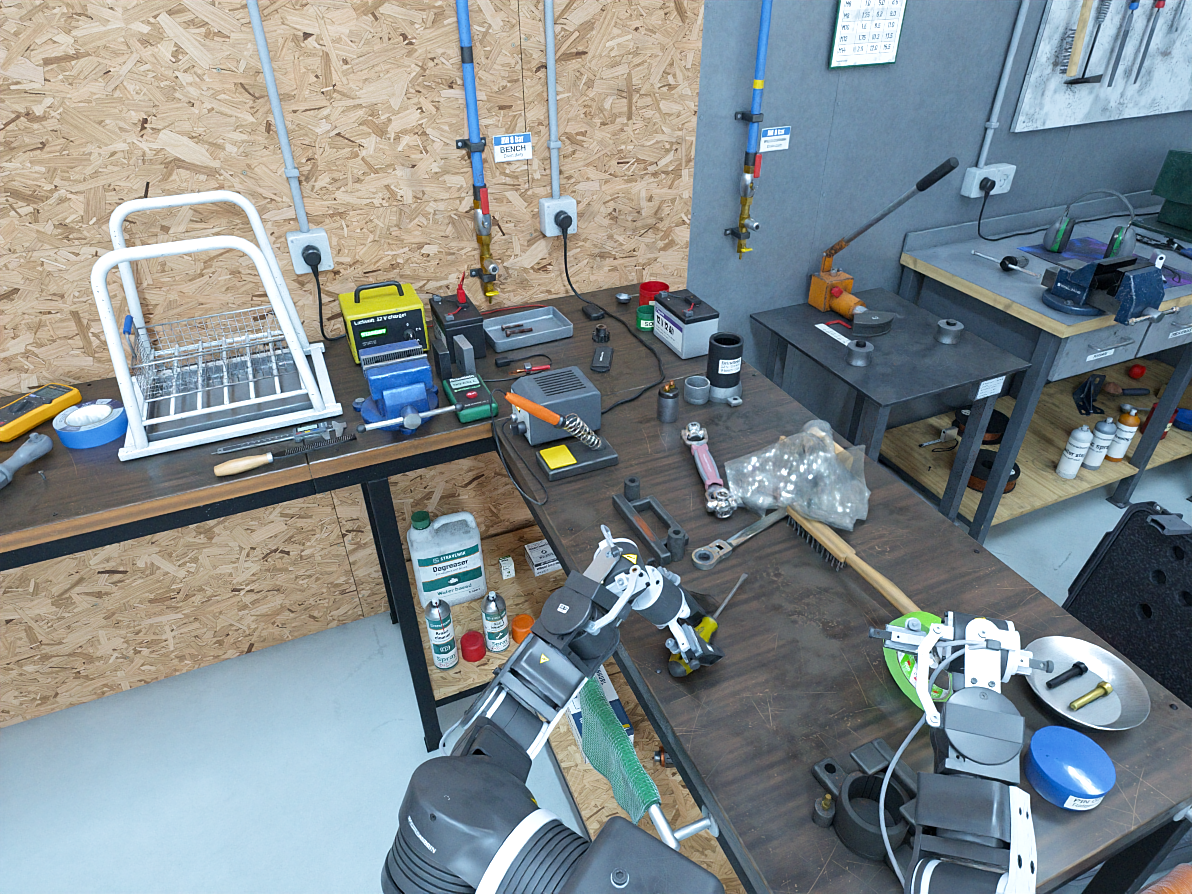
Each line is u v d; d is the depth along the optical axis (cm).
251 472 134.1
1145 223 260.4
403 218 173.7
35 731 199.6
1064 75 230.1
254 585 209.6
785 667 97.5
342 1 147.1
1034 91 228.6
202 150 150.6
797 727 90.1
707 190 202.6
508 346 172.0
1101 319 201.7
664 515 120.5
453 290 187.9
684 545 116.9
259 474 133.7
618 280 206.0
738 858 80.2
